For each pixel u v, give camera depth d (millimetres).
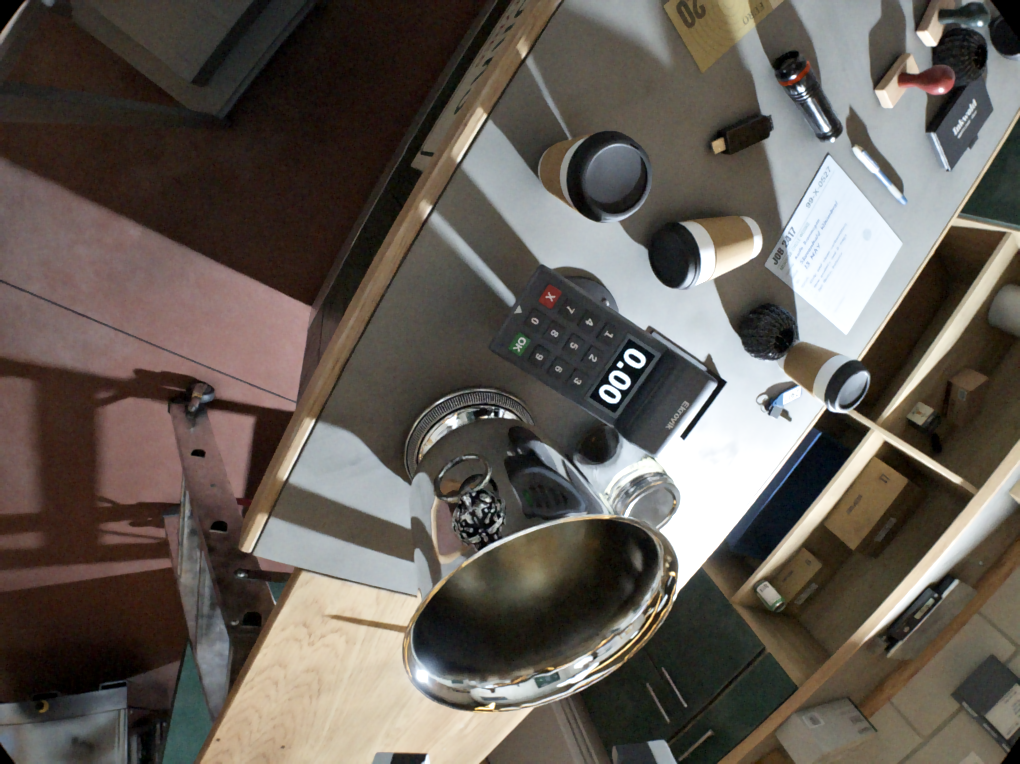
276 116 1088
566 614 432
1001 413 1580
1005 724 1209
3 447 1193
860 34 455
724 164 480
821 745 1266
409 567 589
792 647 1639
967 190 603
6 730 1188
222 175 1107
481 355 495
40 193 987
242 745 657
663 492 482
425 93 1164
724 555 2138
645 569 380
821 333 627
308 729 679
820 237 556
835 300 608
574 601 436
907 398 1511
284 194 1171
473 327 479
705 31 413
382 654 646
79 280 1095
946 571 1277
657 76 422
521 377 519
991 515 1217
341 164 1181
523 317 404
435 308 460
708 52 423
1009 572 1390
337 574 562
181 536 1168
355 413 482
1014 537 1399
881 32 461
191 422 1200
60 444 1244
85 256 1078
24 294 1063
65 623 1489
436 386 495
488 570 484
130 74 950
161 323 1206
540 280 397
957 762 1296
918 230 604
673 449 631
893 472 1513
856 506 1582
